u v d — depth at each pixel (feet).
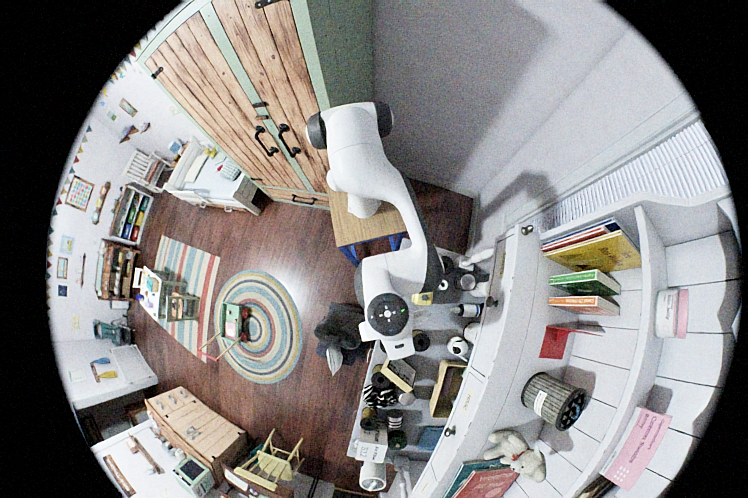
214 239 5.650
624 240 0.619
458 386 2.810
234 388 5.172
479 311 2.763
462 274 2.811
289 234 5.859
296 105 1.851
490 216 4.846
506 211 3.992
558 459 0.819
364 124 0.925
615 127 0.848
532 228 1.258
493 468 1.108
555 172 2.298
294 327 5.592
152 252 5.260
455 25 1.156
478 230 5.537
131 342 4.436
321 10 0.542
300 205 5.970
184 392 4.413
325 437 5.259
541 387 1.087
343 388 5.512
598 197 1.467
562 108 1.787
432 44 1.658
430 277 1.192
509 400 1.233
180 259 5.424
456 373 2.830
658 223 0.390
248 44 0.645
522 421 1.219
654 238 0.418
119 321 3.803
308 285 5.753
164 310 5.104
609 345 0.894
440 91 2.718
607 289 0.887
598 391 0.831
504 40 1.133
